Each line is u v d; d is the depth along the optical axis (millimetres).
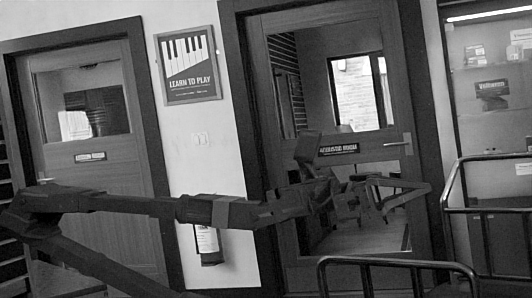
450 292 2678
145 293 811
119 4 3997
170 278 4050
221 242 3852
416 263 1819
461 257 3517
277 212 764
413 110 3563
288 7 3720
